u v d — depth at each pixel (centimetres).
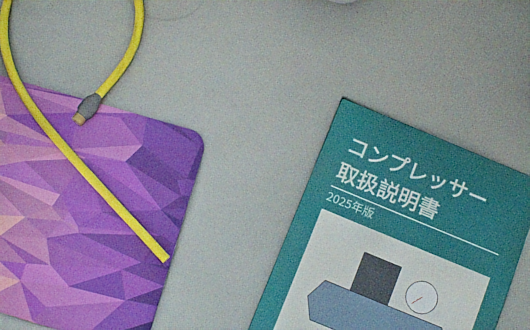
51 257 80.5
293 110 85.3
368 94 86.1
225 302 81.0
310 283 81.3
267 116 85.0
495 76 87.4
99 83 84.8
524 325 82.2
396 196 83.5
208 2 87.2
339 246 82.2
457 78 87.1
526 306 82.6
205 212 82.7
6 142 82.5
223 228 82.5
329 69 86.4
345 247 82.2
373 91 86.2
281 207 83.2
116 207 81.1
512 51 88.1
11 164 82.1
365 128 84.7
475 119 86.3
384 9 88.2
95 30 85.9
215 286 81.3
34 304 79.5
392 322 80.9
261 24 87.0
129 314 79.9
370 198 83.3
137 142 83.3
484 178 84.4
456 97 86.6
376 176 83.8
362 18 87.8
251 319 80.9
